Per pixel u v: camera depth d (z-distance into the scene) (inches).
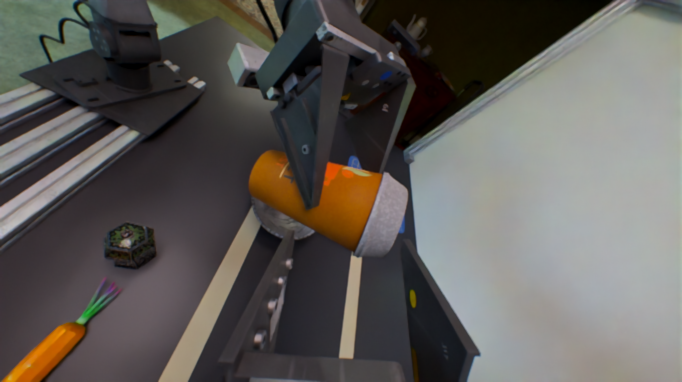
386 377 2.49
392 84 6.64
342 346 17.79
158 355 11.86
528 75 28.18
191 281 14.21
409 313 4.59
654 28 19.87
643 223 14.93
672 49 18.12
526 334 17.03
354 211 5.72
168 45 22.38
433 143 38.70
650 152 16.29
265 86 5.63
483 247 22.91
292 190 6.19
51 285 10.94
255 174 6.54
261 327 3.24
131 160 15.56
